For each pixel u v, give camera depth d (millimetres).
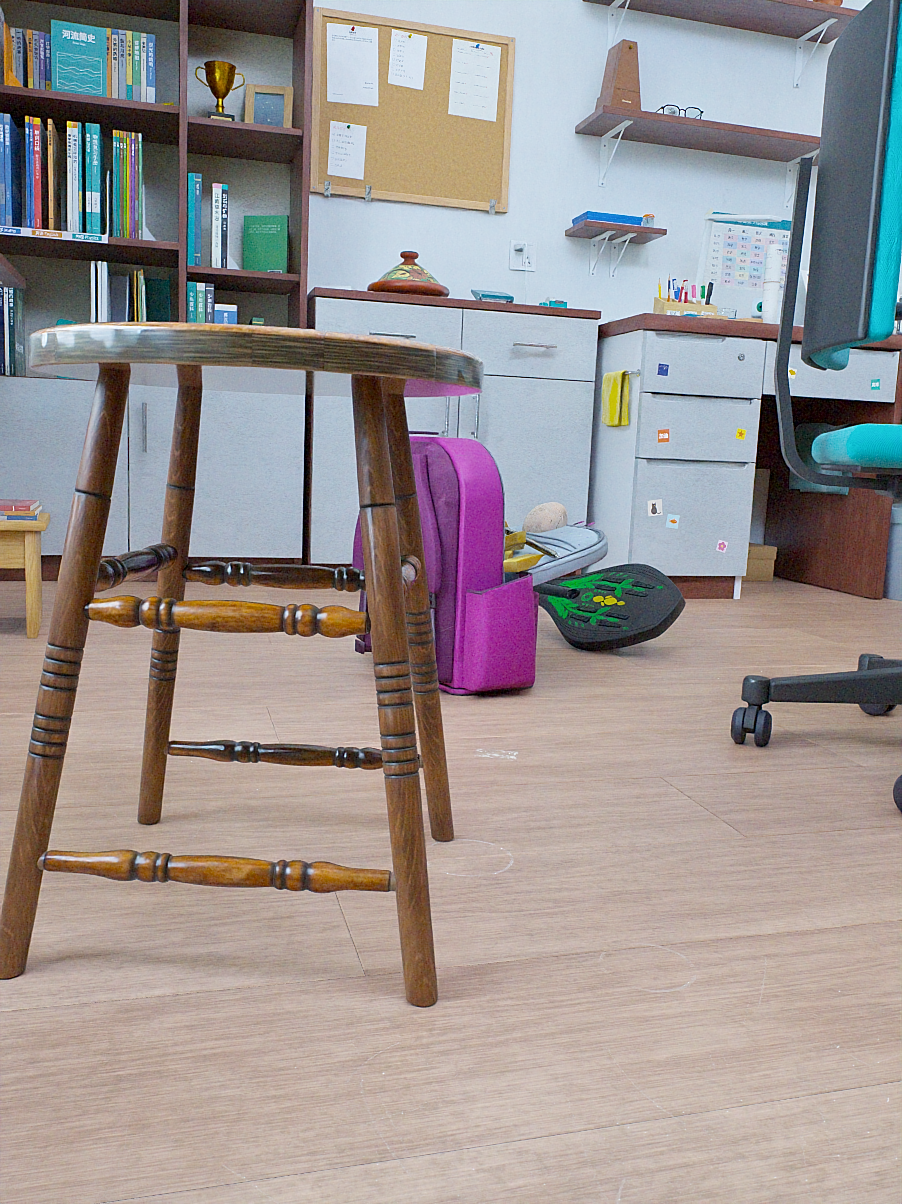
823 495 3128
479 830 1017
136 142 2495
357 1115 575
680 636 2177
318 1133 559
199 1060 620
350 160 2897
